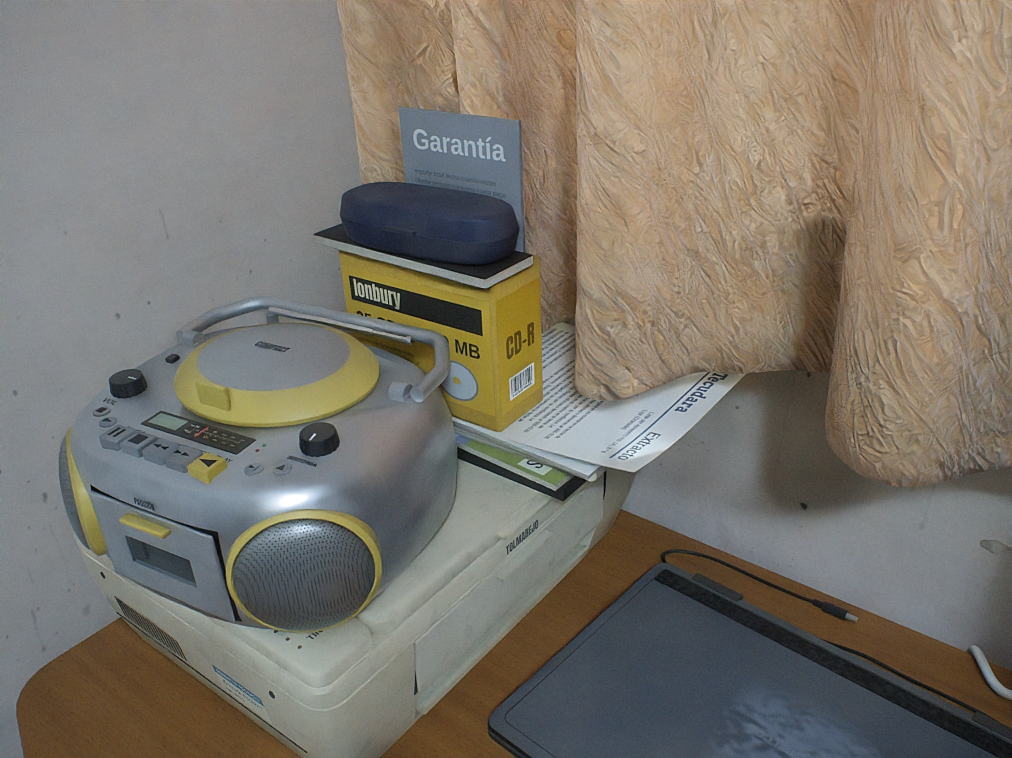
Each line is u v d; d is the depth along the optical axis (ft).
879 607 2.788
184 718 2.361
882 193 1.767
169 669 2.514
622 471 2.753
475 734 2.283
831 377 2.095
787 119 2.098
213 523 1.798
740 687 2.281
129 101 2.516
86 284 2.564
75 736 2.323
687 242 2.217
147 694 2.438
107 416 2.035
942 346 1.788
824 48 2.030
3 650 2.675
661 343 2.301
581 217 2.125
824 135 2.117
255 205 2.949
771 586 2.708
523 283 2.289
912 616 2.727
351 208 2.317
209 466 1.799
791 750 2.110
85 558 2.405
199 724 2.342
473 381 2.356
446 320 2.323
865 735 2.139
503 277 2.184
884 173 1.752
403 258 2.282
